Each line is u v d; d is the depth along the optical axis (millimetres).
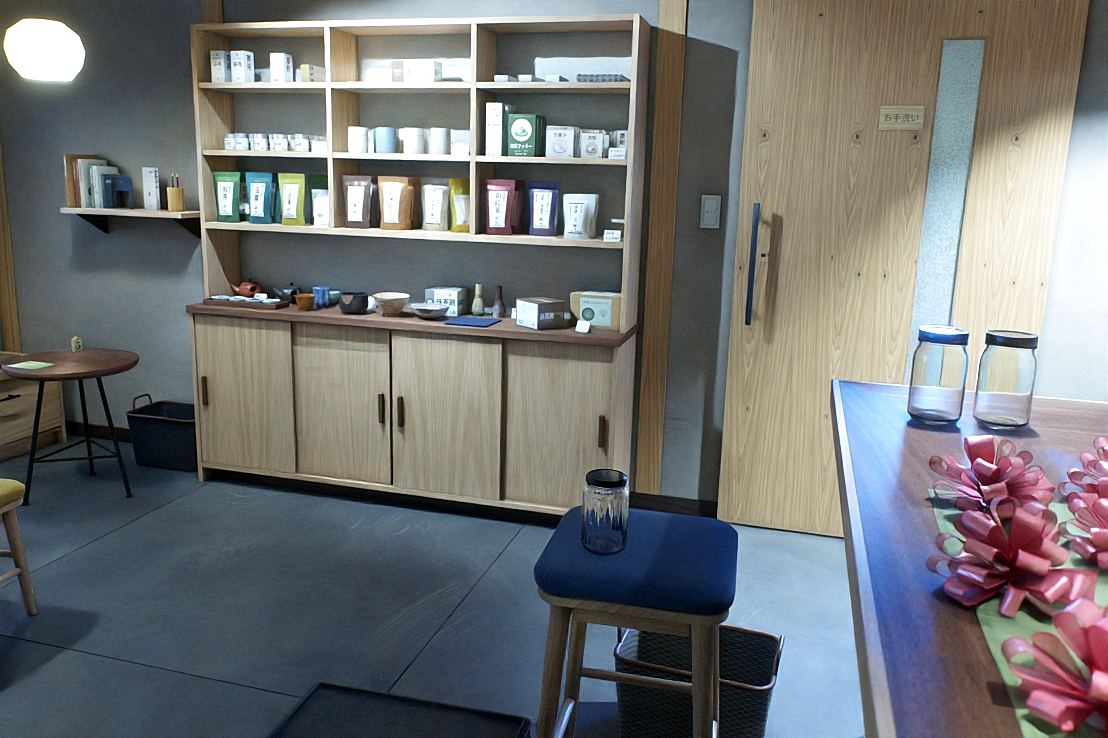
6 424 3873
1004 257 2978
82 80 3913
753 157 3142
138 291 4047
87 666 2346
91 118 3938
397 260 3643
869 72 2985
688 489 3493
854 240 3101
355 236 3676
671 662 2220
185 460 3826
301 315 3423
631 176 3081
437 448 3388
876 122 3008
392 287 3673
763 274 3210
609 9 3225
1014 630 748
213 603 2701
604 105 3286
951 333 1359
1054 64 2830
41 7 3197
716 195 3242
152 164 3895
